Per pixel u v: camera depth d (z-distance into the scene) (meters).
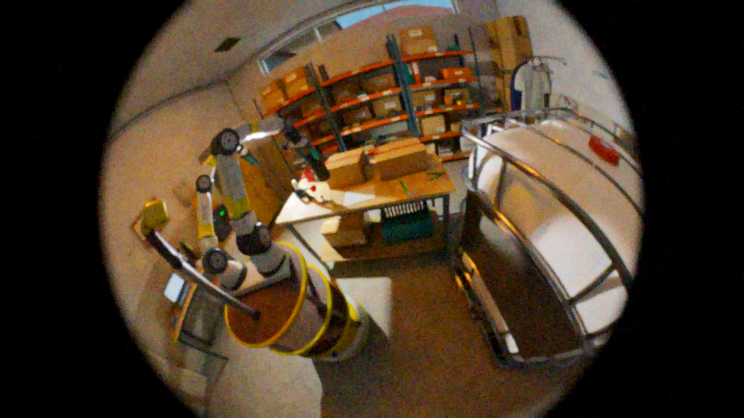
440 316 1.025
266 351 1.038
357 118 2.378
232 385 0.641
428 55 1.458
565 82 0.670
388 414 0.526
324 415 0.546
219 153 0.409
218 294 0.370
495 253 0.536
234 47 1.115
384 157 1.063
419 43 1.398
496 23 0.953
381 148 1.195
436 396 0.562
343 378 0.815
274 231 2.524
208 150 1.509
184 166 1.352
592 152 0.238
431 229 1.353
